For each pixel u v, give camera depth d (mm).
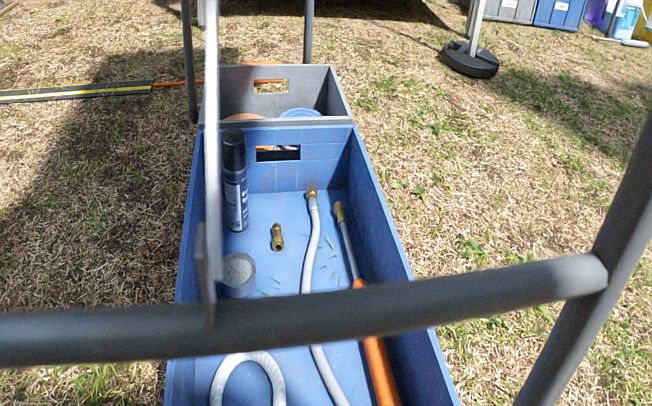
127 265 704
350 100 1233
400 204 907
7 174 848
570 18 2192
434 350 472
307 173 857
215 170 133
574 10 2171
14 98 1081
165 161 941
